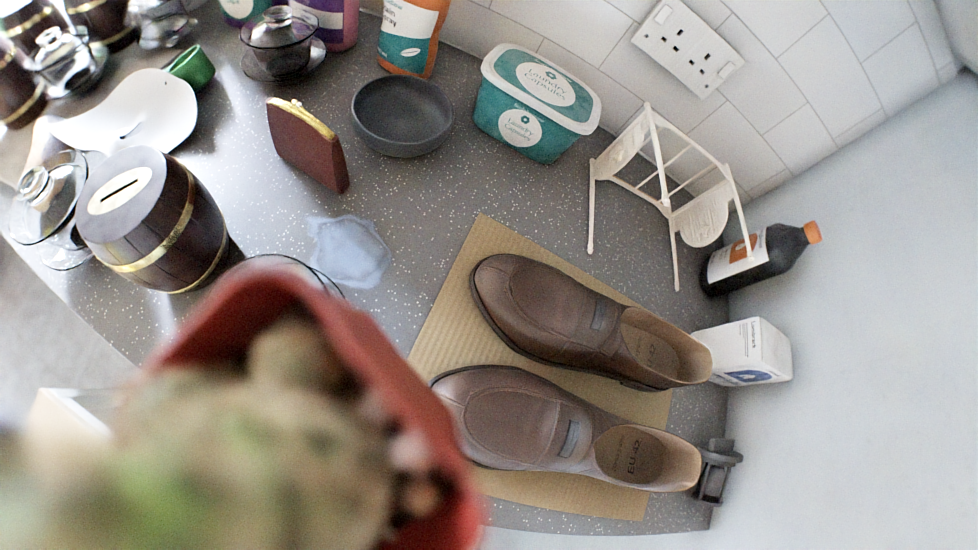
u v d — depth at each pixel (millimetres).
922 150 180
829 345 268
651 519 274
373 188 308
